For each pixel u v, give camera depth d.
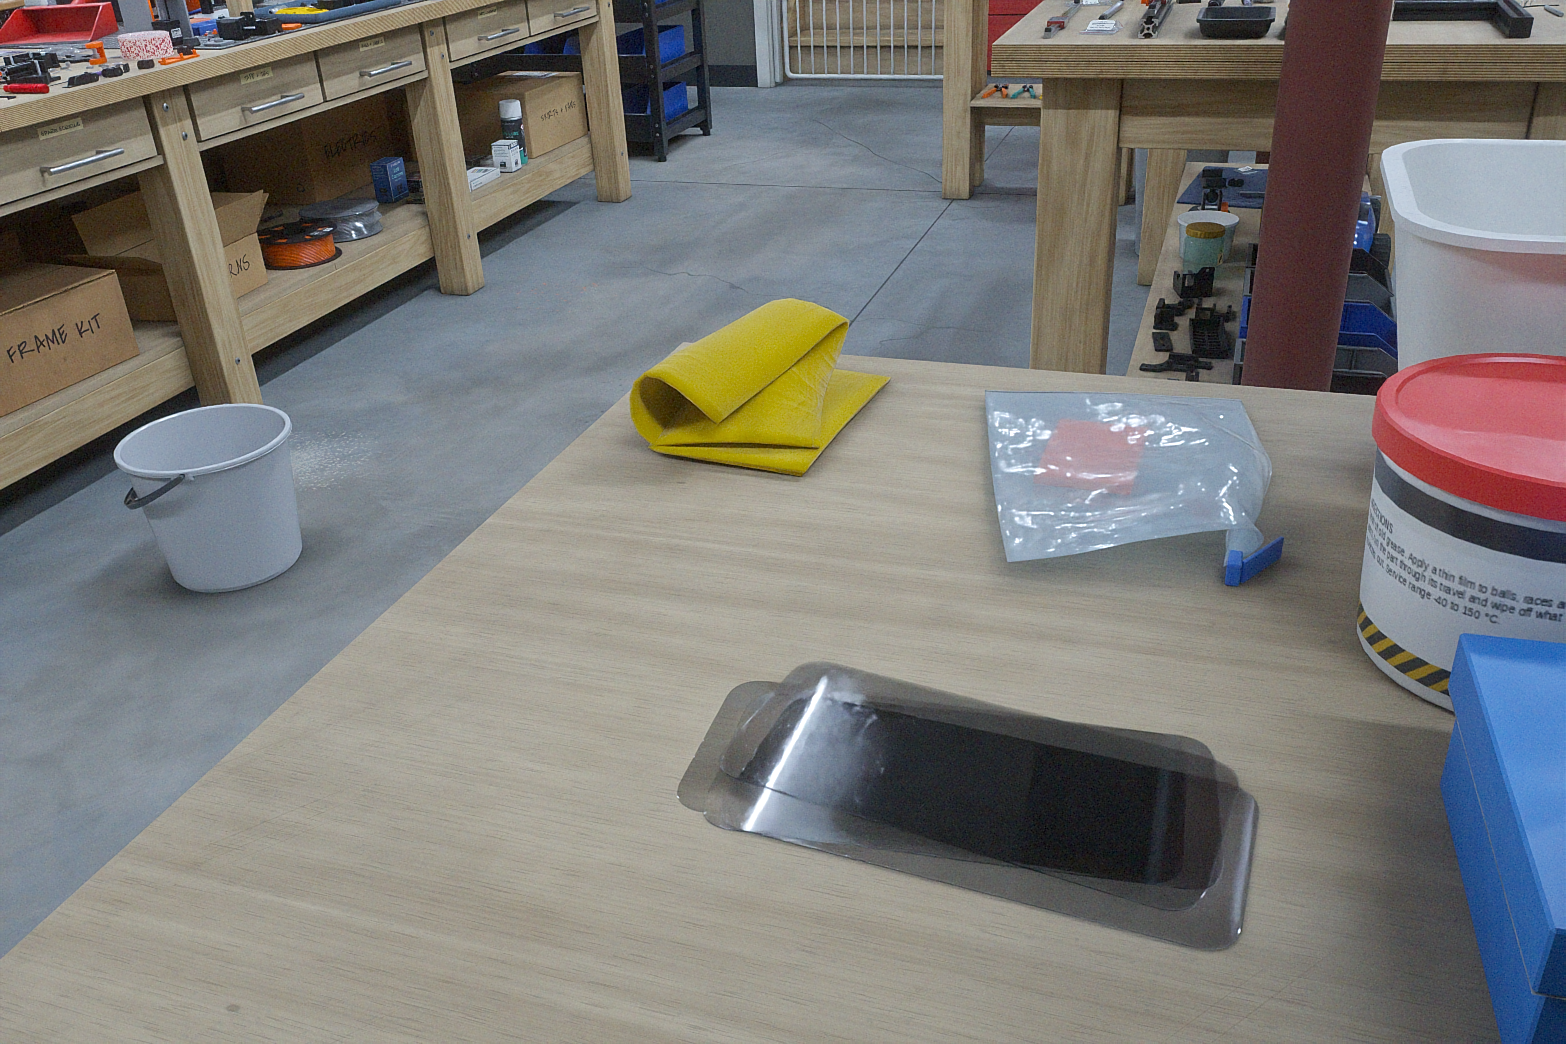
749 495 0.553
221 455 2.337
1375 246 2.389
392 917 0.346
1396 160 0.521
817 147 4.997
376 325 3.403
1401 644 0.405
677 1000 0.317
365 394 2.981
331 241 3.205
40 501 2.565
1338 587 0.467
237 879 0.362
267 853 0.370
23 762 1.825
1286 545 0.494
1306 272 1.302
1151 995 0.311
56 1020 0.321
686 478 0.570
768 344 0.616
